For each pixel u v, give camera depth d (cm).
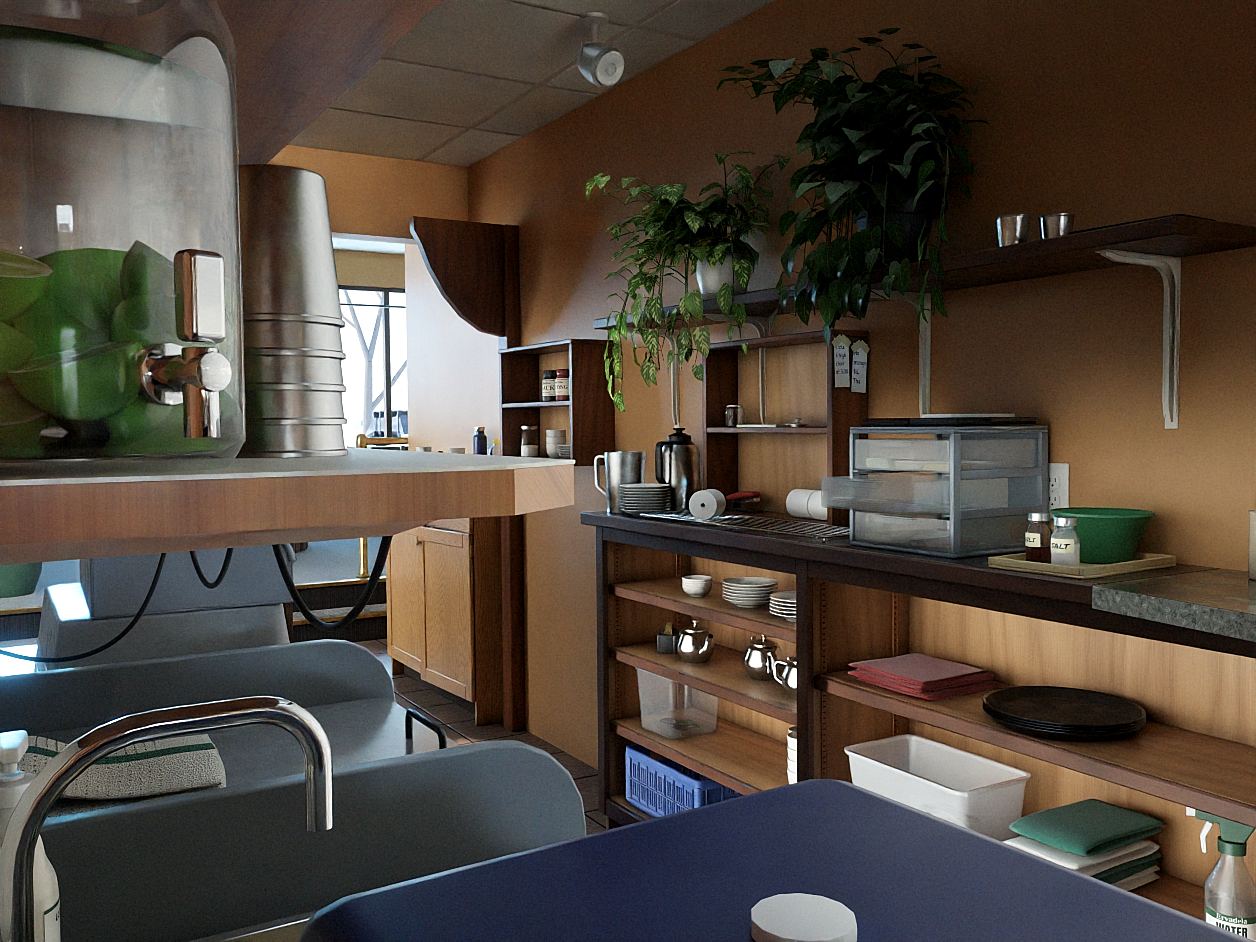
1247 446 187.9
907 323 255.2
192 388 41.5
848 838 40.0
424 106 387.4
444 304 611.5
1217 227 177.4
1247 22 186.2
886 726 253.0
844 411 263.1
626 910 34.3
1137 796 206.6
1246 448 188.1
